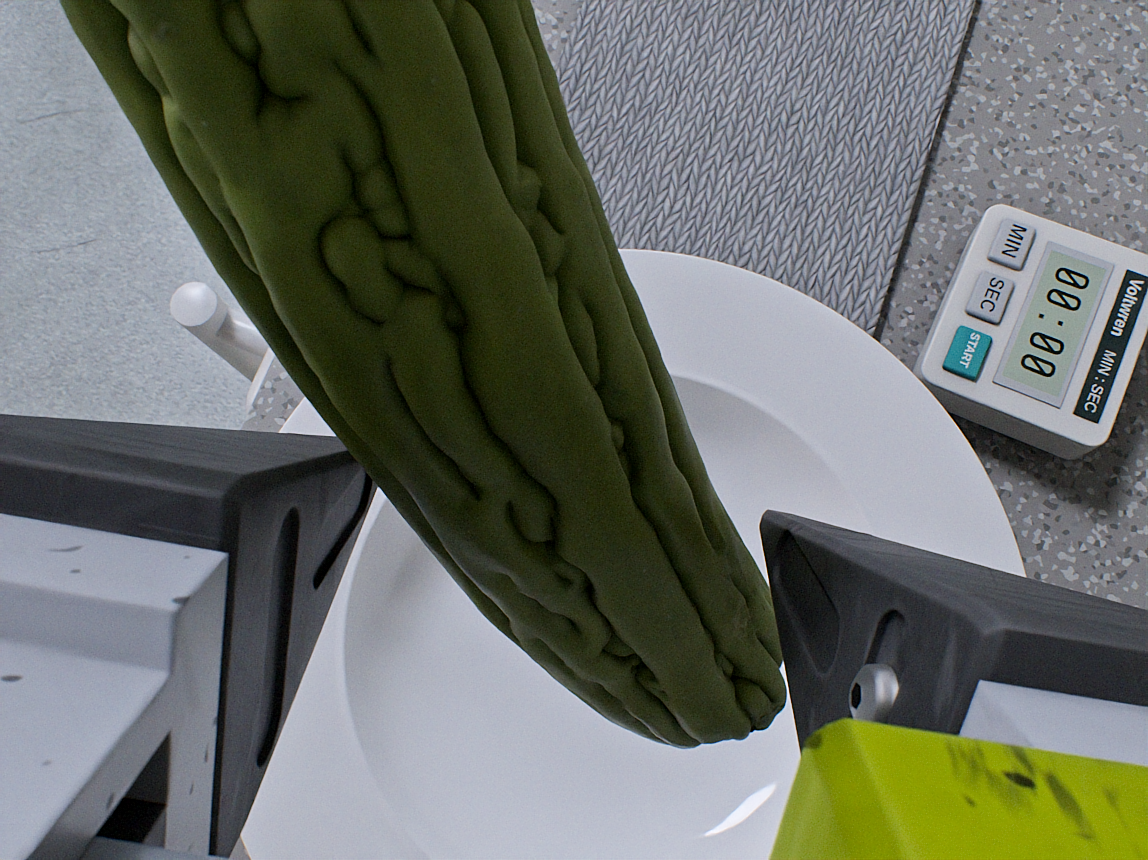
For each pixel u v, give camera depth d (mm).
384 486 92
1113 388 275
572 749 267
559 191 75
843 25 325
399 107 61
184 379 1237
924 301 307
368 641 258
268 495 64
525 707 270
